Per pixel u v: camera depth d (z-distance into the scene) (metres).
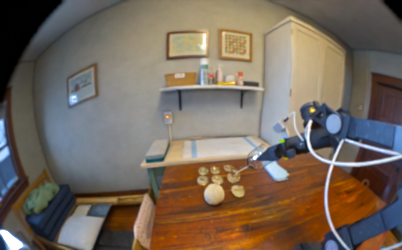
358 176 1.696
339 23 0.613
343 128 0.201
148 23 0.688
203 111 1.287
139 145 1.291
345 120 0.193
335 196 0.580
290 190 0.646
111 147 1.207
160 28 0.758
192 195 0.617
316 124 0.312
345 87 1.414
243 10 0.781
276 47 0.867
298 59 0.763
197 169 0.825
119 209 1.531
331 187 0.650
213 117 1.339
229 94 1.254
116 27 0.583
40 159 0.757
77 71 0.652
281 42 0.783
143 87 1.026
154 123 1.227
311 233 0.413
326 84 0.893
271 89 1.128
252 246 0.395
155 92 1.083
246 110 1.372
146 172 1.459
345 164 0.150
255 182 0.712
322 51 0.722
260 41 1.004
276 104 1.105
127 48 0.770
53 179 1.046
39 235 0.425
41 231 0.419
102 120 1.041
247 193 0.634
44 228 0.462
